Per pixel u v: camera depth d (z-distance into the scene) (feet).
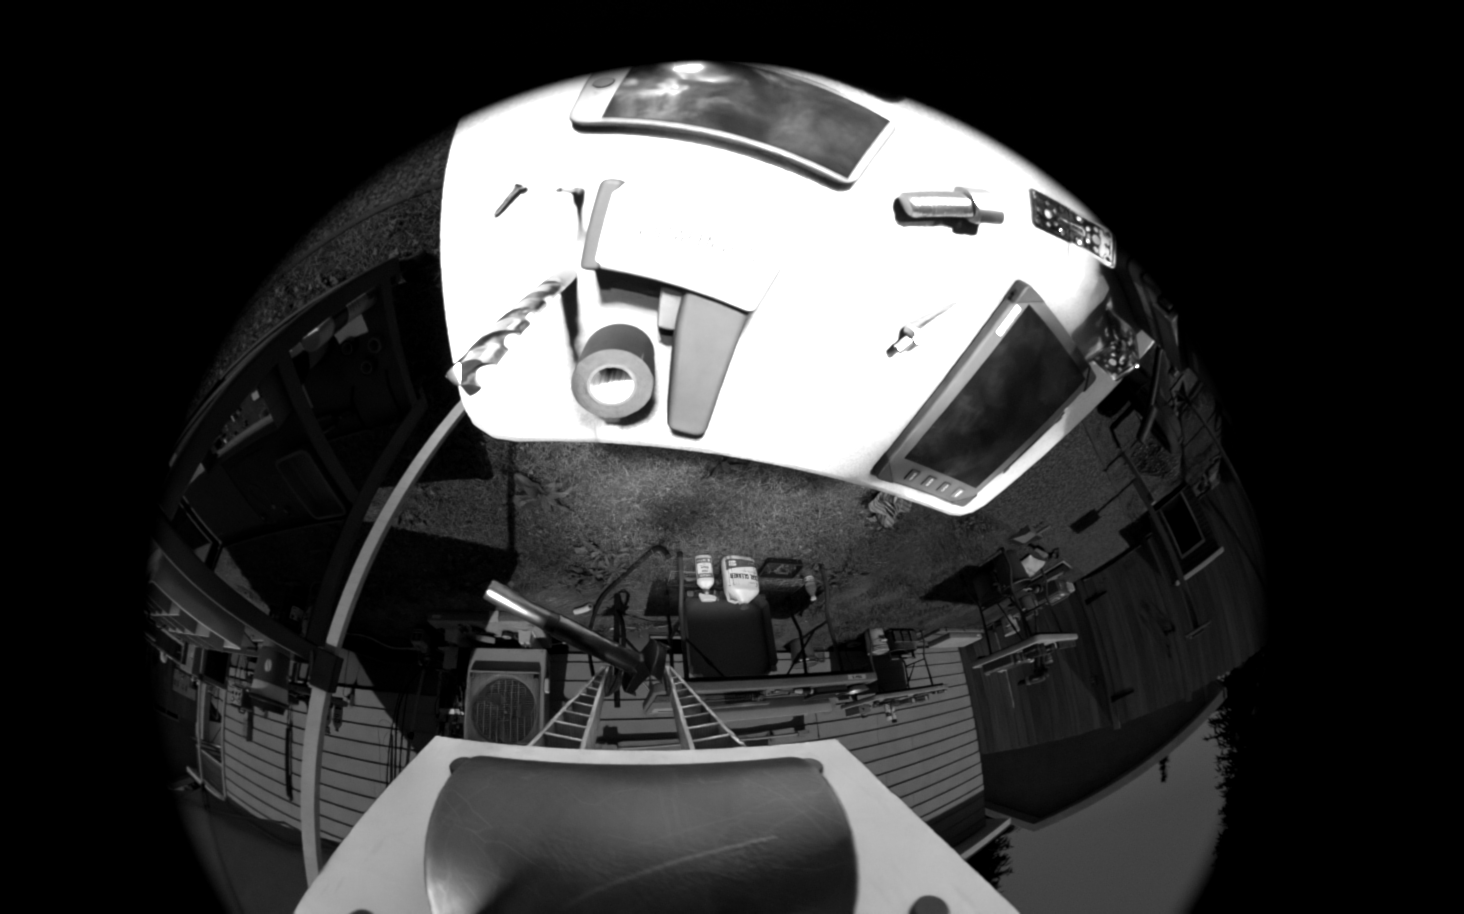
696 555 5.877
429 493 3.368
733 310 0.447
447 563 4.879
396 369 1.395
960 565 6.826
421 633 6.884
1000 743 11.588
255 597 3.689
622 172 0.196
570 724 0.363
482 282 0.345
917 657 13.523
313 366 0.833
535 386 0.637
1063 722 8.558
